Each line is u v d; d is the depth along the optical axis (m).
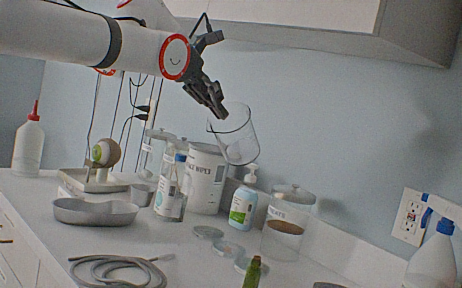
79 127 2.221
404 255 0.975
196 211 1.284
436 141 0.944
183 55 0.786
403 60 0.970
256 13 0.932
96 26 0.626
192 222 1.207
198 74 0.927
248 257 1.052
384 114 1.037
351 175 1.089
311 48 1.168
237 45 1.422
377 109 1.051
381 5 0.729
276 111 1.281
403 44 0.796
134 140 1.829
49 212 1.046
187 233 1.118
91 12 0.669
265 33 1.067
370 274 1.011
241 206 1.222
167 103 1.678
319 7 0.814
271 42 1.251
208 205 1.288
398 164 1.003
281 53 1.284
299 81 1.228
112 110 1.985
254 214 1.288
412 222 0.962
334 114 1.138
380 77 1.051
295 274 1.013
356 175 1.079
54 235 0.929
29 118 1.252
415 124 0.981
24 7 0.529
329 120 1.147
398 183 0.999
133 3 0.842
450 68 0.933
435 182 0.939
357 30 0.752
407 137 0.992
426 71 0.971
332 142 1.136
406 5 0.773
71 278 0.780
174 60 0.769
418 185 0.965
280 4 0.884
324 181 1.145
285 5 0.874
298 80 1.231
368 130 1.064
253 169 1.228
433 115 0.953
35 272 0.960
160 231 1.090
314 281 0.997
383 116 1.038
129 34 0.683
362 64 1.089
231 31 1.197
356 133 1.087
